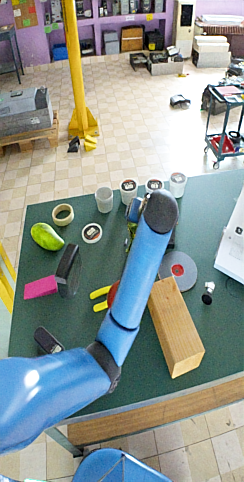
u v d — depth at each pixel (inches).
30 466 46.40
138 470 37.70
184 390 25.41
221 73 172.83
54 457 47.50
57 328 29.84
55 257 36.25
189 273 33.59
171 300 27.52
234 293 31.86
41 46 177.82
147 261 19.37
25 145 113.29
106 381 19.25
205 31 175.39
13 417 10.62
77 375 15.99
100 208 41.04
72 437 43.21
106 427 44.15
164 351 26.91
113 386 20.92
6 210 91.88
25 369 12.93
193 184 45.20
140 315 21.01
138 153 111.38
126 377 26.37
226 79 133.14
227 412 51.44
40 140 121.64
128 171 103.60
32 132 115.18
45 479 45.13
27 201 94.43
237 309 30.53
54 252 36.81
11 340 29.01
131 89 155.87
